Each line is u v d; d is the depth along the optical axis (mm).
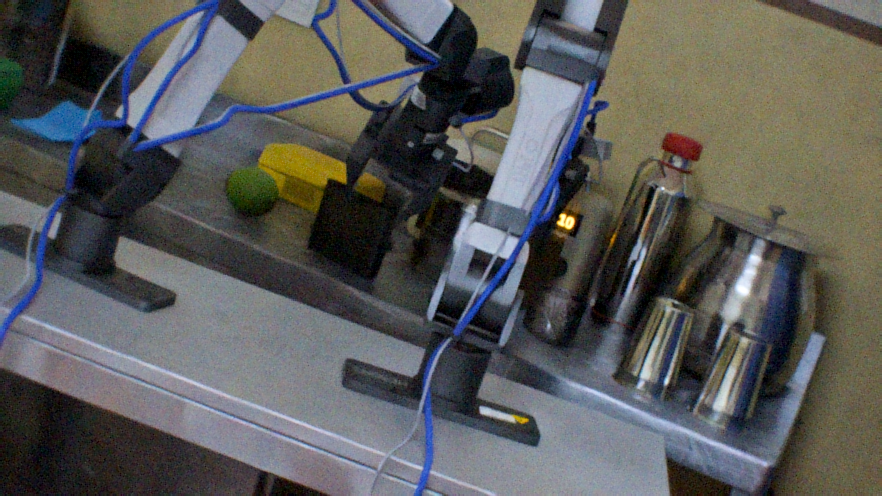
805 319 1859
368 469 1290
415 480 1284
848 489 2046
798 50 2016
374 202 1798
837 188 2016
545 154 1470
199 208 1866
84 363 1306
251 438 1298
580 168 1868
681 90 2072
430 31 1619
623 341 1950
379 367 1486
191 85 1464
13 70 2010
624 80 2096
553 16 1524
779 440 1726
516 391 1605
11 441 1917
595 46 1494
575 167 1870
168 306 1476
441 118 1690
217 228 1799
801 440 2061
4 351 1313
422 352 1628
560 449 1461
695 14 2056
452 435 1392
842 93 2003
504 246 1444
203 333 1433
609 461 1476
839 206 2017
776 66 2028
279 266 1773
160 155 1460
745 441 1671
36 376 1313
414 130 1713
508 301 1428
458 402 1432
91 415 1875
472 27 1655
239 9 1463
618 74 2098
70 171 1441
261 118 2244
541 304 1809
